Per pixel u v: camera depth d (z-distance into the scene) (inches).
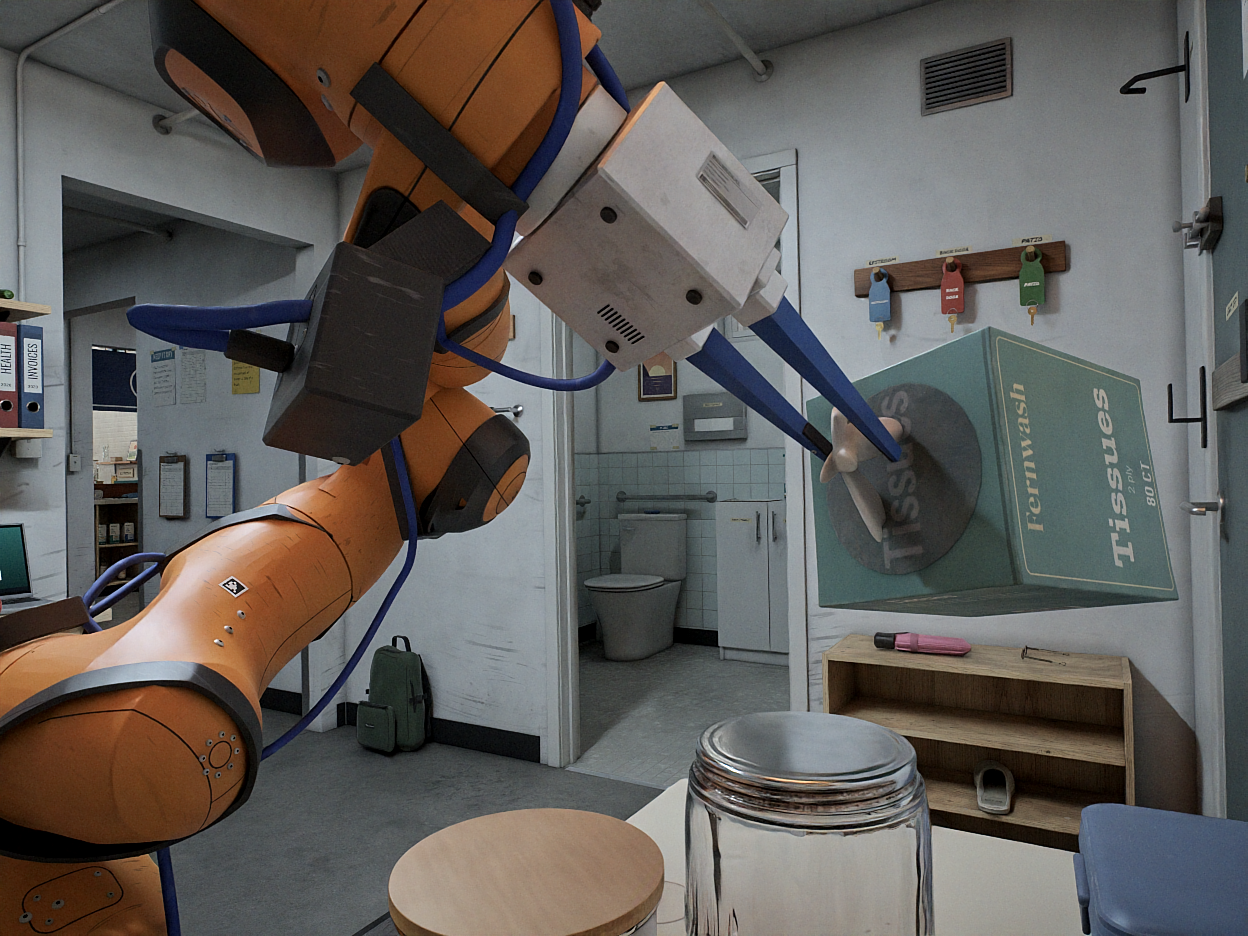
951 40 91.64
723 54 103.15
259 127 12.54
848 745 16.53
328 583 24.15
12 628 19.00
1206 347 62.11
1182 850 22.42
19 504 98.90
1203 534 70.19
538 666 120.34
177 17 11.40
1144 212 82.50
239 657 19.70
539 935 12.84
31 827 18.82
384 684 126.77
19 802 16.89
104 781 16.05
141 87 108.90
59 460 102.81
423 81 10.31
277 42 10.75
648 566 197.60
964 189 90.98
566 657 119.61
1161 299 81.80
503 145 10.67
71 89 104.94
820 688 99.21
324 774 117.17
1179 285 81.04
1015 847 29.01
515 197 11.13
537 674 120.43
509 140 10.64
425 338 9.21
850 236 97.32
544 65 10.49
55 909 18.24
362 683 138.78
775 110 101.97
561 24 10.39
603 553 212.51
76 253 184.56
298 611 22.98
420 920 13.34
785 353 13.23
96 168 107.38
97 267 180.15
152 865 20.74
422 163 10.87
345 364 8.65
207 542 22.93
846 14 94.57
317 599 23.73
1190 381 77.07
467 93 10.37
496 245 11.00
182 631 19.04
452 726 128.40
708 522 197.58
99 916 18.44
